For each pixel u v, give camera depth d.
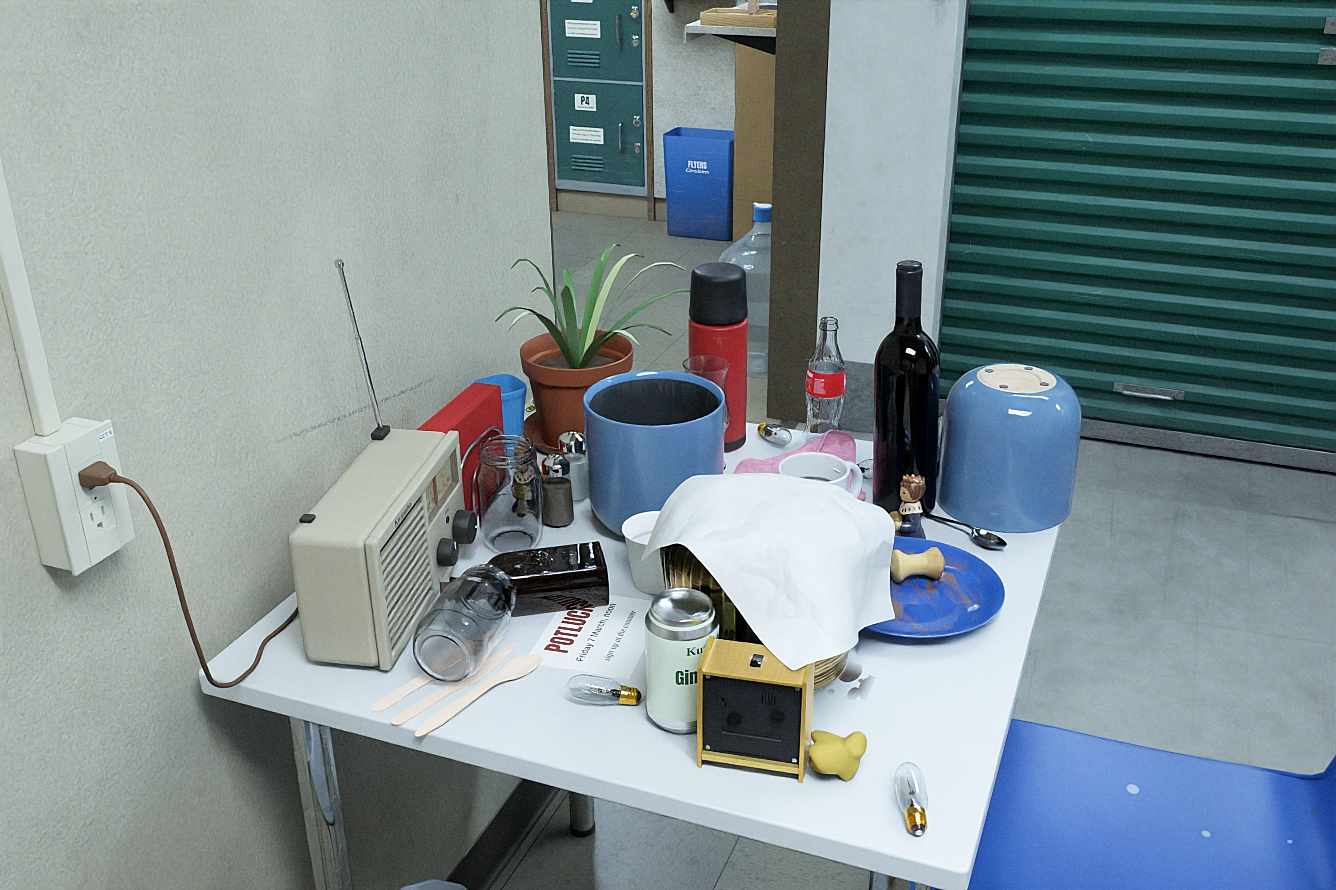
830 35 3.129
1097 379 3.375
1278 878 1.404
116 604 1.191
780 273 3.423
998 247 3.349
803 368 3.509
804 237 3.358
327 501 1.274
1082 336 3.361
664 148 5.071
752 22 3.287
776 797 1.103
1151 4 2.991
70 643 1.145
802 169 3.287
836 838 1.058
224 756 1.372
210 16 1.190
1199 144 3.067
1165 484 3.223
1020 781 1.536
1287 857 1.425
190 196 1.200
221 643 1.340
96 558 1.104
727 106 5.100
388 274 1.524
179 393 1.226
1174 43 2.999
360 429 1.518
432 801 1.825
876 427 1.514
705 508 1.209
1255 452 3.299
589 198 5.499
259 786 1.439
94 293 1.110
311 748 1.340
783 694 1.090
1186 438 3.350
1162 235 3.183
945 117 3.105
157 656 1.252
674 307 4.443
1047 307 3.364
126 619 1.206
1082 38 3.069
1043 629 2.651
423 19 1.512
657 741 1.172
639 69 5.173
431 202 1.588
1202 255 3.158
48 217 1.053
